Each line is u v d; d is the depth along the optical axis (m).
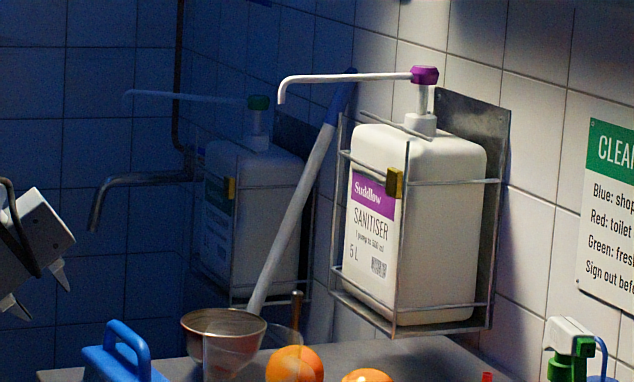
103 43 2.921
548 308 1.779
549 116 1.774
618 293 1.641
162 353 3.103
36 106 2.882
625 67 1.633
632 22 1.621
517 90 1.839
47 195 2.925
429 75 1.882
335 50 2.332
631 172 1.617
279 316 2.554
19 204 1.556
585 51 1.703
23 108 2.871
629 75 1.627
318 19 2.391
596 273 1.679
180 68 2.951
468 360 1.920
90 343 3.025
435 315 1.870
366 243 1.918
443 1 2.010
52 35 2.871
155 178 2.646
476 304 1.879
